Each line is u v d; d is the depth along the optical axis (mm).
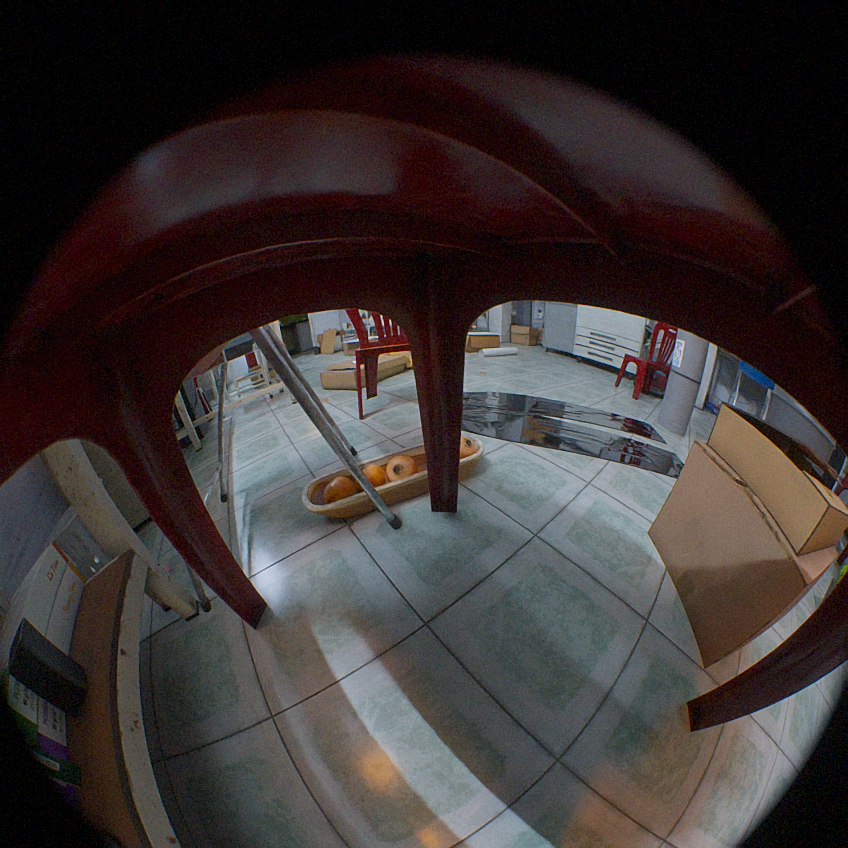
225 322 167
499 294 222
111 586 191
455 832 158
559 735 242
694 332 91
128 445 144
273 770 212
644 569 419
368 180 58
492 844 136
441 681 329
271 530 587
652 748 175
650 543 466
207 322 154
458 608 417
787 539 104
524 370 1733
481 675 330
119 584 196
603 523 529
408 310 284
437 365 367
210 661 331
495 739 256
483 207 94
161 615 386
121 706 93
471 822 168
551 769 207
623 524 520
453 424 431
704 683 208
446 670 341
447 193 78
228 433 1229
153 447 179
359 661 356
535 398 1181
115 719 73
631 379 1956
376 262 216
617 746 202
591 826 118
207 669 318
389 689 323
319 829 152
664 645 293
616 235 77
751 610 156
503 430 891
